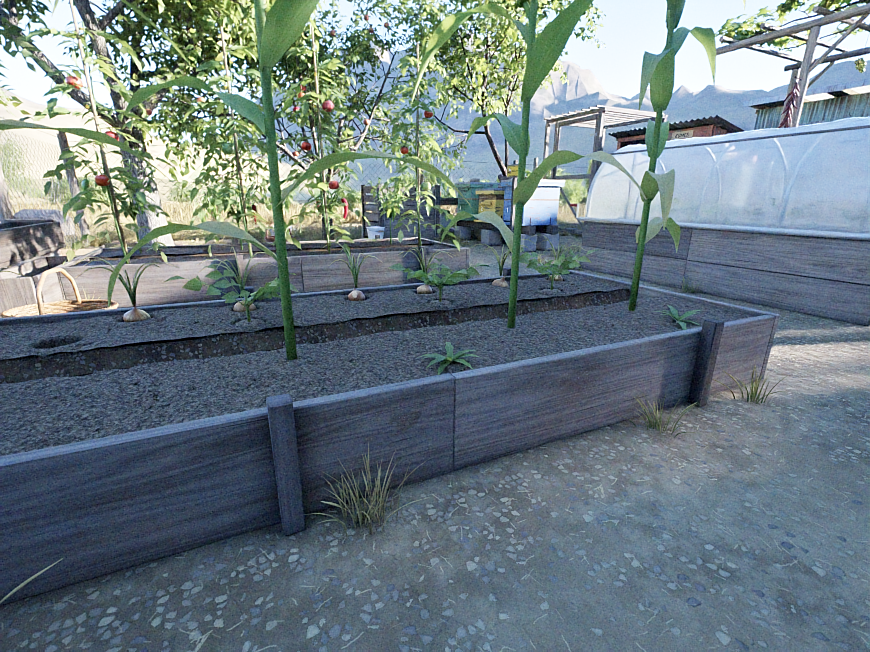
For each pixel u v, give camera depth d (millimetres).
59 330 1259
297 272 2722
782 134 2557
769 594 681
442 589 684
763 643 606
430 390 887
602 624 631
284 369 986
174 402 824
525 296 1744
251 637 607
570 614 645
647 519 838
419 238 3263
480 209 5722
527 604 660
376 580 699
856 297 2176
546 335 1233
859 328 2116
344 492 839
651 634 617
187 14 4104
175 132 4572
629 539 789
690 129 5514
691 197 5612
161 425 742
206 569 717
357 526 813
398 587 687
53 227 2908
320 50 5111
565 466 1002
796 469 999
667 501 889
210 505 749
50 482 632
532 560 741
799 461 1030
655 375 1216
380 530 804
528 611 649
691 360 1274
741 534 803
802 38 4491
